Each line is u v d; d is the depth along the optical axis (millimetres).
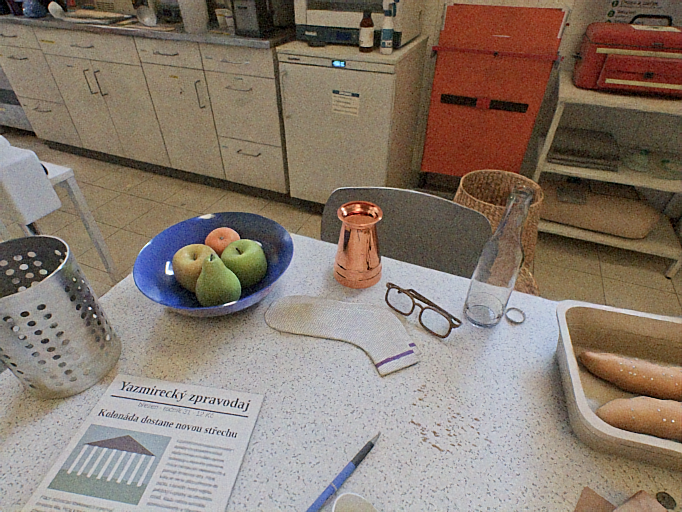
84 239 2045
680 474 437
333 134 1866
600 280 1811
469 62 1889
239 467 437
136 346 573
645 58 1448
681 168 1744
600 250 1991
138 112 2312
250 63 1843
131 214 2237
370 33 1600
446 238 848
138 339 583
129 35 2019
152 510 403
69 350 563
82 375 502
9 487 423
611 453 445
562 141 1790
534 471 439
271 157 2119
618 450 435
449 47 1841
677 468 431
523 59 1795
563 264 1902
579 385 446
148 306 636
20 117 2882
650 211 1804
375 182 1929
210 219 717
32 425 478
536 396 512
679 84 1448
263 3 1743
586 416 416
